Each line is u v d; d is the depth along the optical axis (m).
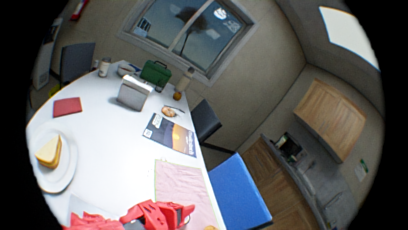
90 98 0.307
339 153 0.560
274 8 0.839
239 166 0.539
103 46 0.699
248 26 1.088
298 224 0.458
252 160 1.348
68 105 0.184
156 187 0.276
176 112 0.746
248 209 0.367
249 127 2.039
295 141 1.099
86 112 0.257
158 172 0.325
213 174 0.619
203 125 0.963
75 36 0.376
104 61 0.399
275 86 1.641
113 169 0.222
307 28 0.773
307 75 1.460
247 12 0.880
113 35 0.684
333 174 0.636
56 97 0.136
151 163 0.336
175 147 0.474
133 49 0.873
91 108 0.287
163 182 0.306
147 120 0.494
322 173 0.804
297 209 0.587
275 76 1.524
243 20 1.066
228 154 2.304
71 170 0.102
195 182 0.386
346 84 0.693
